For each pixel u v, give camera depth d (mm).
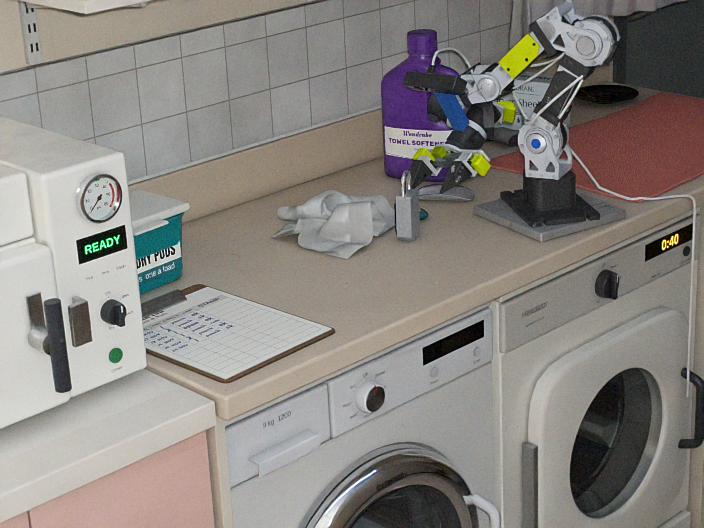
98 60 2495
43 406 1960
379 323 2224
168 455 2018
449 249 2505
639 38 3812
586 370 2641
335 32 2865
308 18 2807
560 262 2484
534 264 2434
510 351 2536
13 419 1931
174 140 2649
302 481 2248
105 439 1935
